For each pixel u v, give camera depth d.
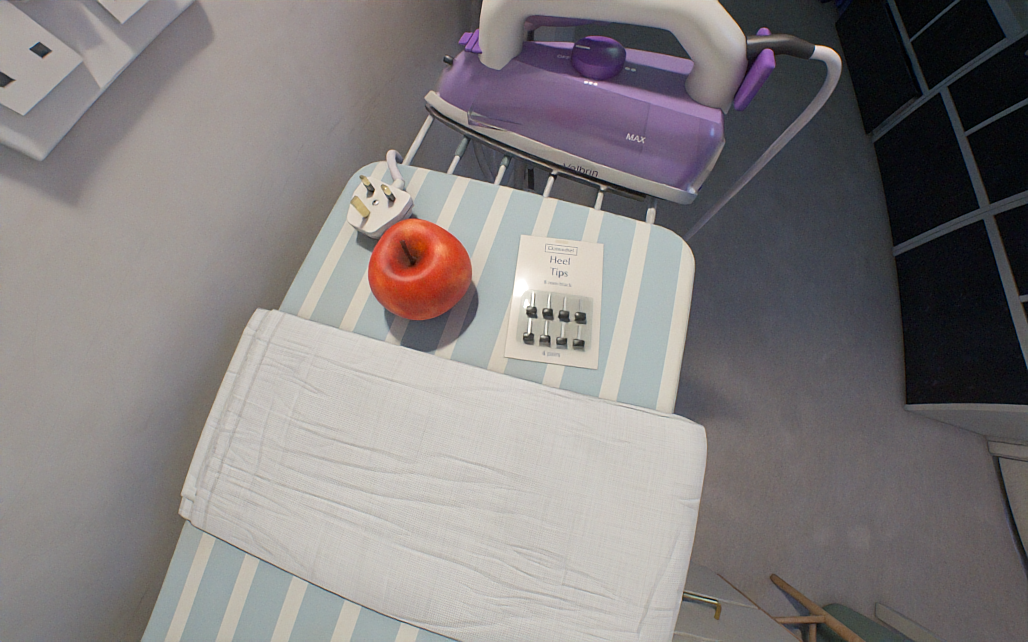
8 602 0.150
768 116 1.407
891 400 0.974
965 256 0.861
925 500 0.860
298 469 0.208
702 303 1.134
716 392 1.035
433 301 0.202
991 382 0.732
